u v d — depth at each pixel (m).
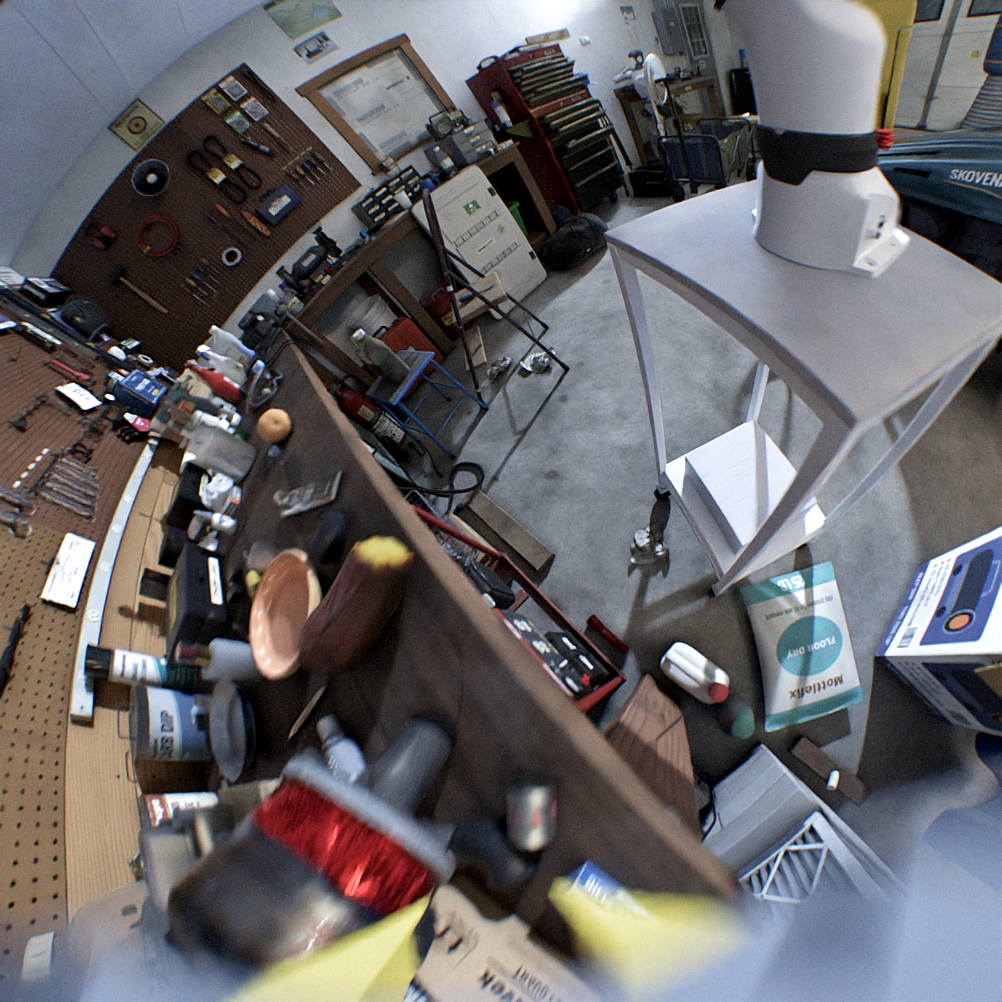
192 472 0.793
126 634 0.450
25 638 0.216
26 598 0.253
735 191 0.285
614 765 0.177
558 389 1.555
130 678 0.350
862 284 0.163
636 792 0.158
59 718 0.203
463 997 0.057
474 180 1.390
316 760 0.146
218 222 1.101
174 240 0.995
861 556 0.692
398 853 0.097
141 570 0.600
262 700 0.339
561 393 1.536
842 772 0.447
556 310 1.815
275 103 0.782
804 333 0.188
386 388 1.425
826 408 0.181
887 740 0.429
